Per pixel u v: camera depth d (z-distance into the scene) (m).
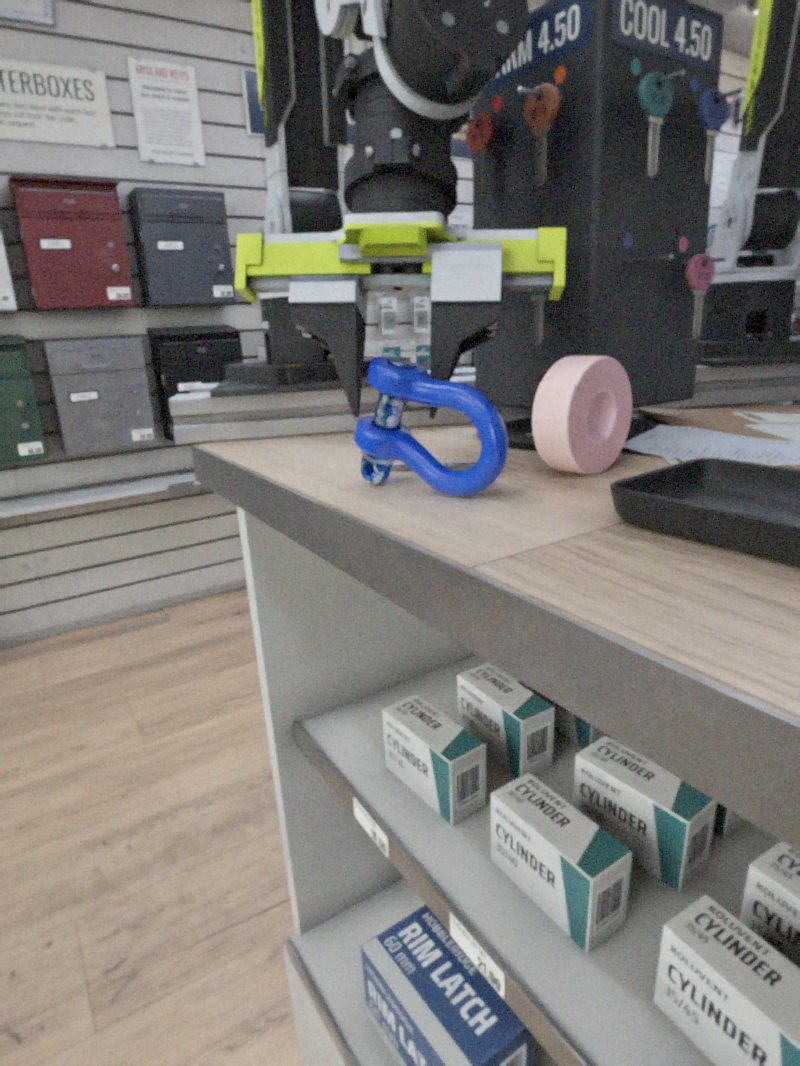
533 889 0.434
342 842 0.729
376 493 0.361
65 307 1.960
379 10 0.299
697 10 0.398
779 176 0.607
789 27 0.546
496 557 0.254
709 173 0.416
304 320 0.352
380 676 0.700
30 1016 0.979
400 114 0.335
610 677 0.187
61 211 1.870
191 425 0.554
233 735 1.673
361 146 0.345
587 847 0.403
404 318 2.773
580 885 0.389
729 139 3.660
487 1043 0.514
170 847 1.309
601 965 0.390
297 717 0.653
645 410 0.530
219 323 2.353
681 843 0.426
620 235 0.408
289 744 0.655
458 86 0.294
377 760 0.591
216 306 2.333
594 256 0.401
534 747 0.552
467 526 0.294
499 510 0.317
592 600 0.211
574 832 0.416
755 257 0.685
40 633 2.270
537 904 0.433
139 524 2.370
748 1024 0.307
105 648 2.178
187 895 1.193
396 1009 0.560
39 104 1.896
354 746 0.612
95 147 2.008
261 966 1.050
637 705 0.180
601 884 0.386
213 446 0.540
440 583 0.256
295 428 0.569
